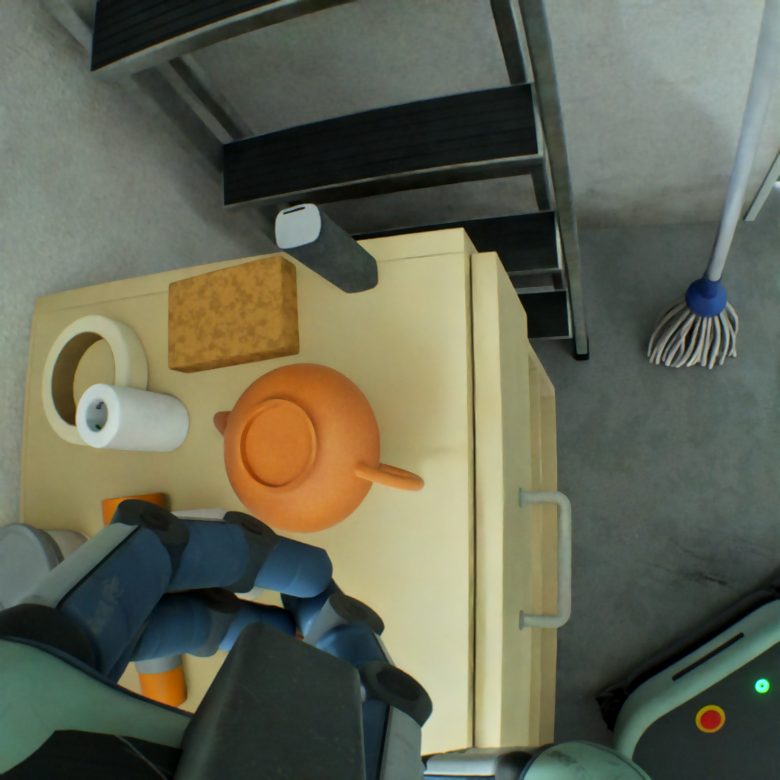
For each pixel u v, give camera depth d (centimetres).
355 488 32.8
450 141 58.6
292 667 5.5
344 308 40.5
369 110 61.2
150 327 46.0
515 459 43.1
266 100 77.5
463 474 36.4
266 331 39.4
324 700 5.3
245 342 39.8
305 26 62.7
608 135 85.7
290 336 39.9
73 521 46.3
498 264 39.7
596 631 112.0
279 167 64.6
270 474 33.2
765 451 106.3
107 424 36.6
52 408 45.3
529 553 50.1
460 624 35.2
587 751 19.1
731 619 94.4
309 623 16.2
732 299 112.0
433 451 37.2
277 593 39.3
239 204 66.8
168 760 5.1
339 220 120.1
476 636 36.1
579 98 76.6
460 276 38.2
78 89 55.8
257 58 68.1
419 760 11.1
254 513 34.3
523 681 45.5
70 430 44.3
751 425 107.9
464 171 60.0
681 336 99.2
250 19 41.7
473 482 37.7
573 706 111.0
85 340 46.8
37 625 7.1
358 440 32.7
